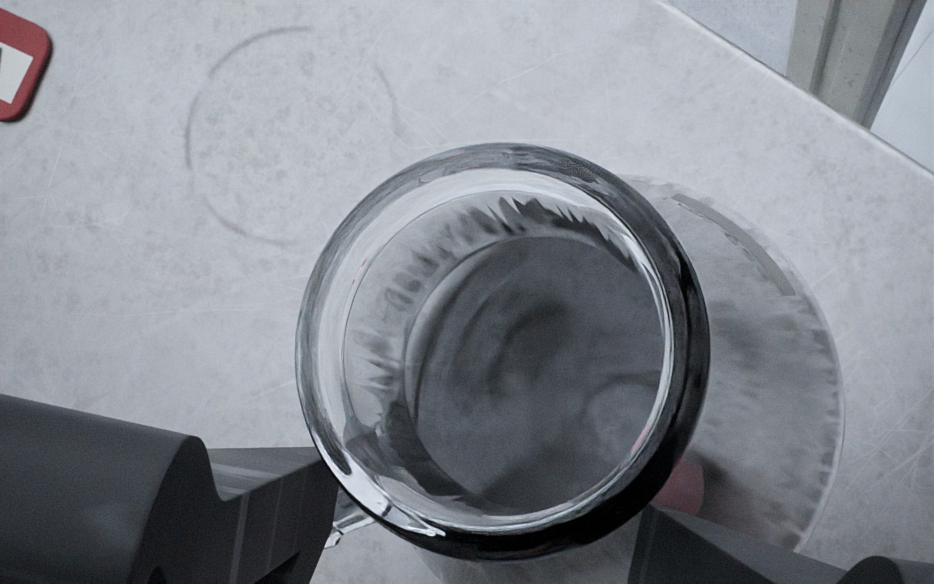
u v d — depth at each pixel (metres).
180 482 0.100
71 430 0.098
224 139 0.306
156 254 0.306
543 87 0.297
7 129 0.315
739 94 0.290
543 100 0.296
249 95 0.307
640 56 0.294
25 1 0.318
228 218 0.304
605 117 0.294
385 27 0.304
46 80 0.315
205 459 0.105
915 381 0.277
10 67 0.314
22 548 0.093
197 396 0.300
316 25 0.306
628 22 0.295
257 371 0.299
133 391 0.303
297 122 0.304
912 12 0.576
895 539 0.274
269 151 0.304
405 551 0.289
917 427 0.276
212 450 0.143
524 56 0.298
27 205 0.312
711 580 0.139
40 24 0.317
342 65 0.304
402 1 0.304
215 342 0.301
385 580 0.289
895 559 0.101
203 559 0.111
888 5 0.510
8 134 0.315
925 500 0.274
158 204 0.307
